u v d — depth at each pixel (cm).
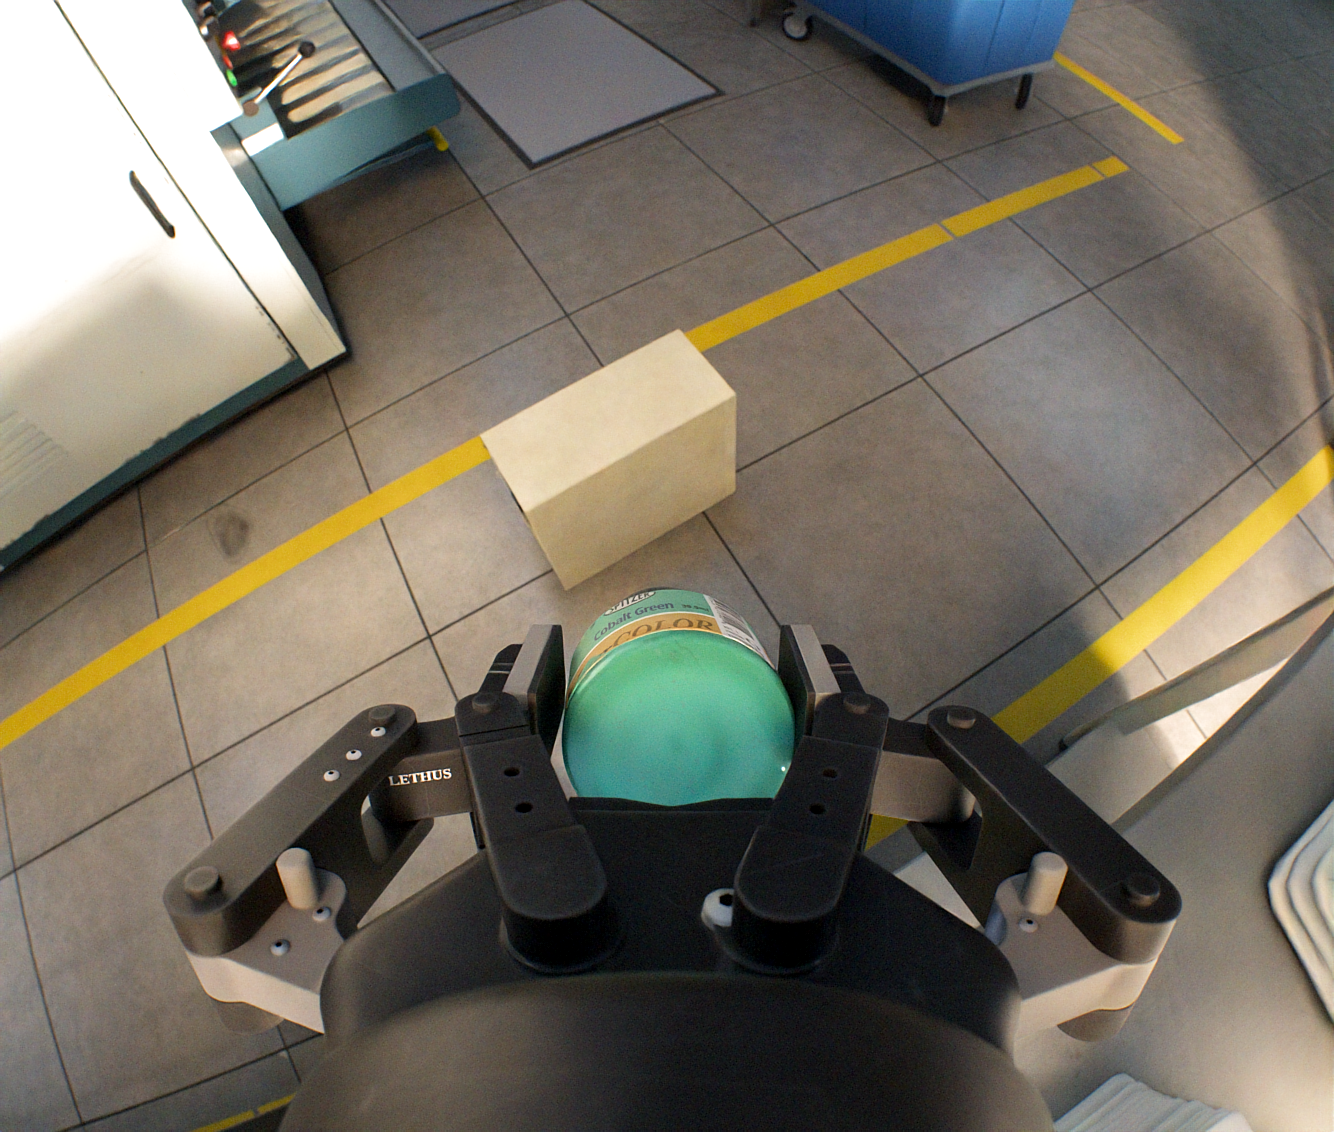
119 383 132.1
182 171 107.6
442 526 151.1
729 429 125.5
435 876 122.3
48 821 132.0
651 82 211.8
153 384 137.5
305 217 203.3
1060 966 7.8
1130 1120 24.8
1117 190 176.6
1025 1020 7.6
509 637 139.5
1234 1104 26.9
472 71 228.1
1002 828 10.1
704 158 192.8
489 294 177.7
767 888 7.7
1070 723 121.3
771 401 155.4
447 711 134.6
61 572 159.0
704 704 14.7
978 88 200.7
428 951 7.7
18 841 130.5
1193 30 219.4
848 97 201.4
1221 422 142.8
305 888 9.0
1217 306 156.6
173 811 131.0
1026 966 7.9
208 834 128.6
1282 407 142.8
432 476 156.4
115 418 138.0
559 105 210.9
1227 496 135.3
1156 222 170.4
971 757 11.2
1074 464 142.2
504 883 7.8
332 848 10.2
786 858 8.1
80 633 150.8
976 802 118.0
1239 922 31.0
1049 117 192.6
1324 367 146.3
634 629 15.2
